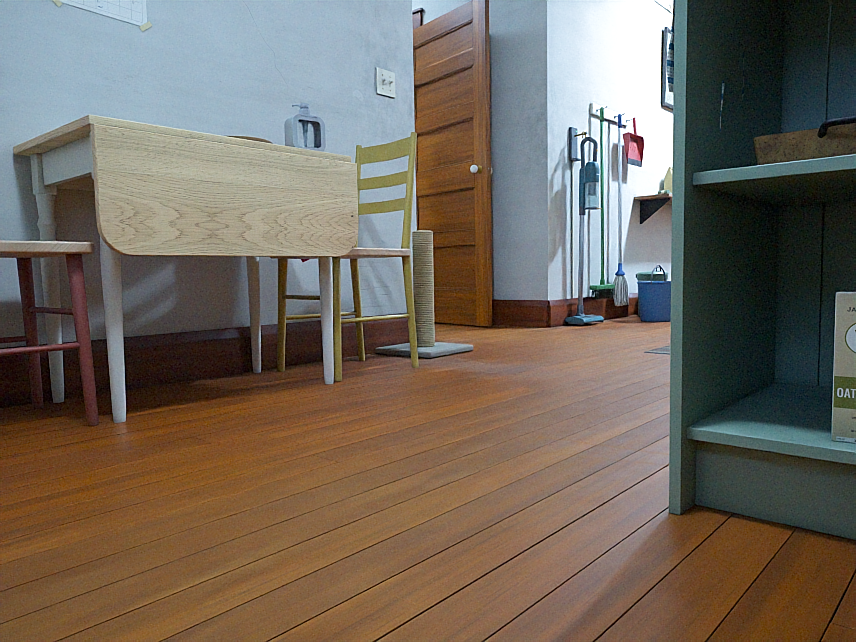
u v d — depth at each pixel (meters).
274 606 0.716
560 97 4.075
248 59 2.416
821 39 1.223
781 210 1.287
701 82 0.949
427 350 2.755
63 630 0.678
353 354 2.836
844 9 1.196
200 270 2.305
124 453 1.349
